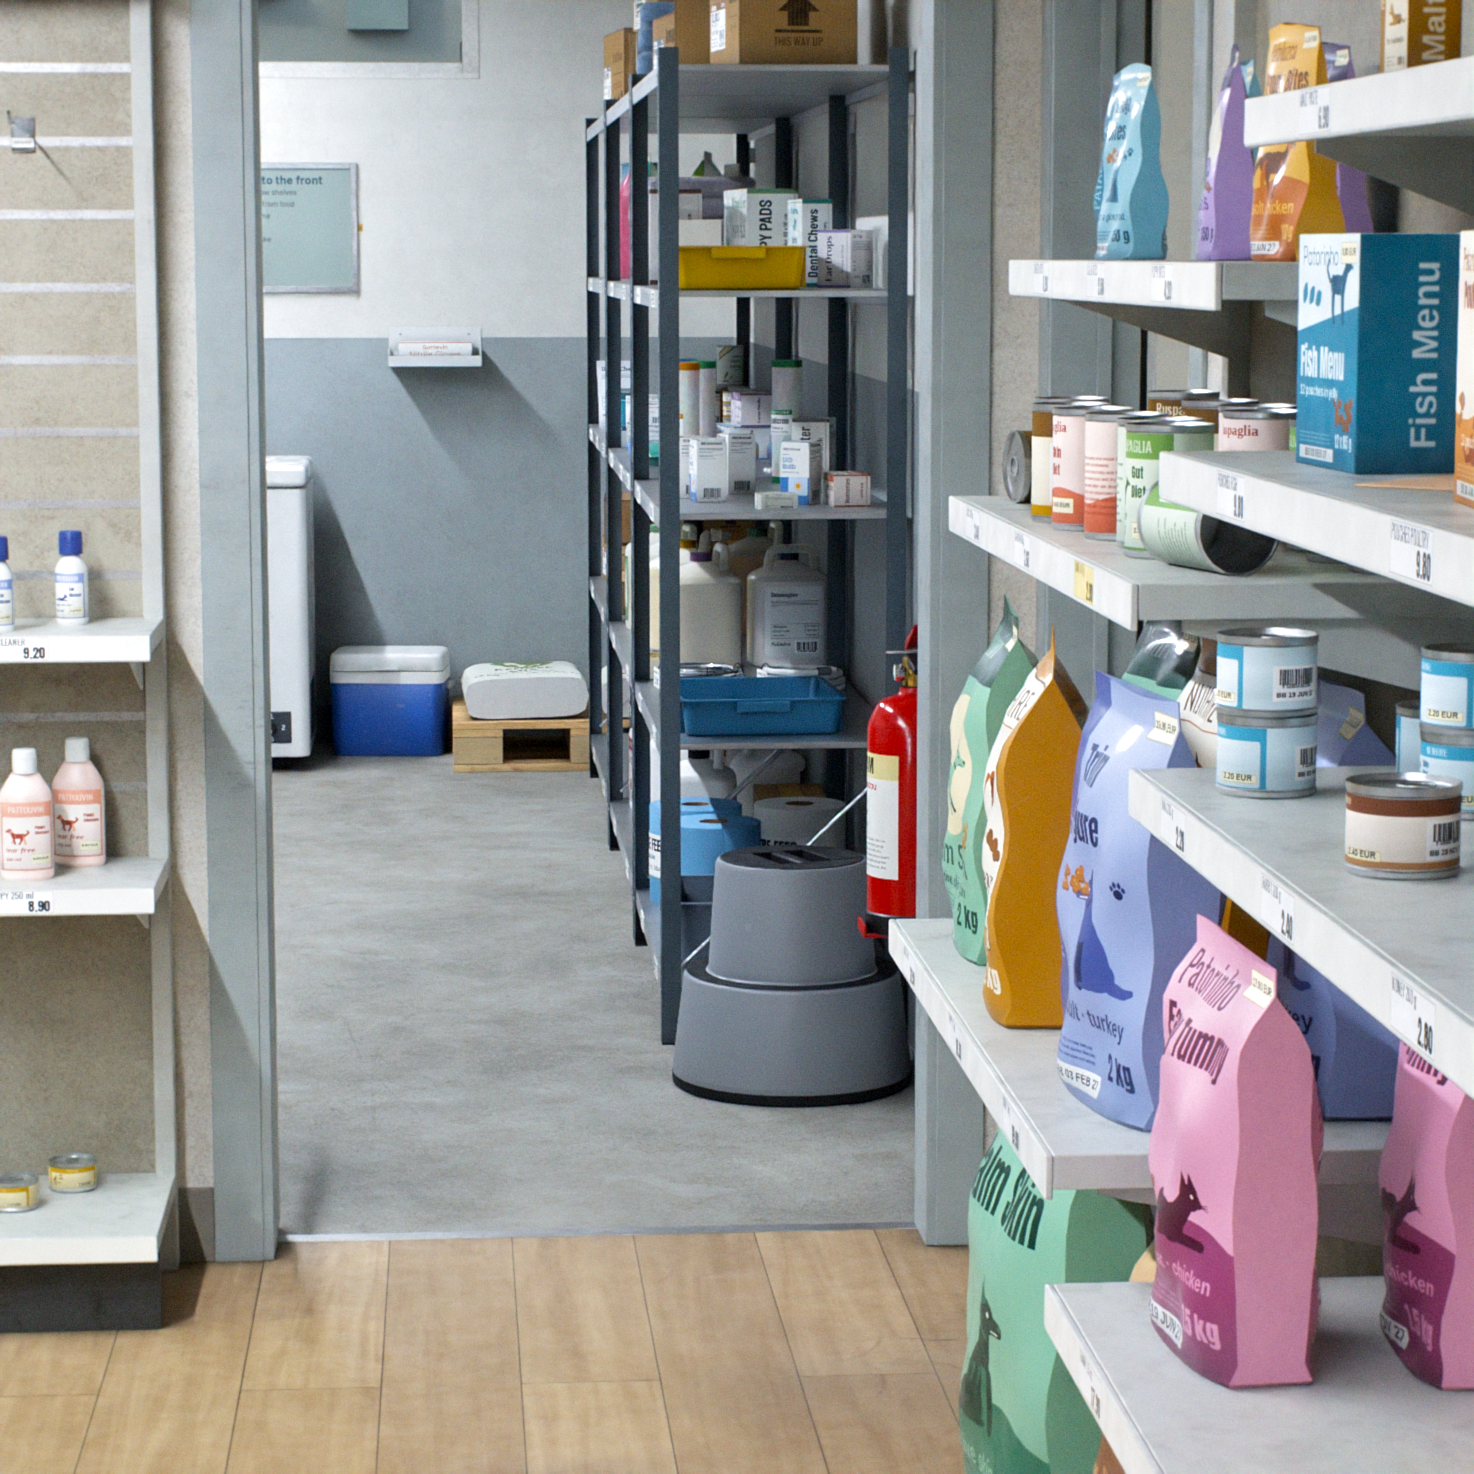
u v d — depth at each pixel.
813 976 6.203
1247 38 3.639
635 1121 6.069
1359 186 3.082
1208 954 2.632
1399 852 2.242
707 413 7.285
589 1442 4.432
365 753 10.466
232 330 5.049
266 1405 4.575
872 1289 5.085
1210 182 3.121
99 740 5.093
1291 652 2.566
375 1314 4.966
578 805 9.537
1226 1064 2.502
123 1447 4.414
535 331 10.649
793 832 7.368
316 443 10.641
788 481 6.741
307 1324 4.920
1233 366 3.683
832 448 7.221
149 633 4.856
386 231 10.575
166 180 5.021
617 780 8.832
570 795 9.713
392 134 10.540
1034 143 5.111
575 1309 4.989
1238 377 3.684
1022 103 5.102
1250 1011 2.507
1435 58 2.486
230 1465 4.348
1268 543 2.810
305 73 10.497
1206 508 2.538
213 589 5.095
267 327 10.585
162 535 5.056
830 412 7.521
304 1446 4.417
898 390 6.526
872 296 6.503
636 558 7.529
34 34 4.958
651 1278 5.140
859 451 7.420
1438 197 2.663
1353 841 2.264
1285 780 2.578
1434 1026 1.887
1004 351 5.146
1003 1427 3.512
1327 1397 2.505
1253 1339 2.515
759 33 6.478
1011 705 3.283
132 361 5.026
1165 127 4.950
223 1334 4.875
